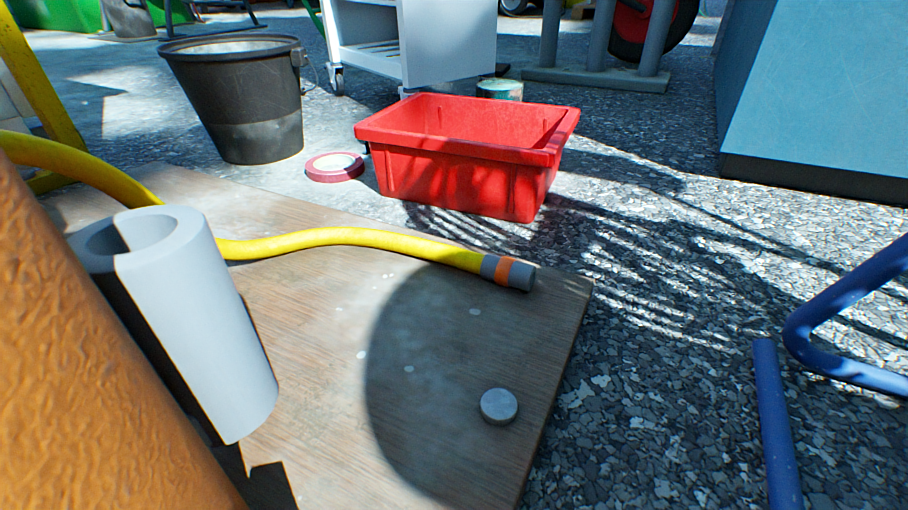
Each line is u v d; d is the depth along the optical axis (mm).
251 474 308
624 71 1380
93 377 129
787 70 640
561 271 508
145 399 160
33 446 102
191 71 720
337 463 315
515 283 465
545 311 450
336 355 401
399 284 489
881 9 563
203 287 220
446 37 954
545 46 1400
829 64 615
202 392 244
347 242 547
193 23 2899
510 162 586
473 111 798
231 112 770
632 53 1667
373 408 353
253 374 270
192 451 193
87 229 216
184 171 762
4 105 725
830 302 364
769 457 329
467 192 658
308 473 309
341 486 301
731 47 1002
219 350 240
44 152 317
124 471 133
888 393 390
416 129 820
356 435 333
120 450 133
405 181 693
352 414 349
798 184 747
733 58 906
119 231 225
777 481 310
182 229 215
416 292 477
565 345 410
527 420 343
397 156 668
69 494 111
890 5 557
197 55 692
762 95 670
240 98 757
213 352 237
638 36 1643
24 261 112
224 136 808
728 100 802
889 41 575
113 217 226
